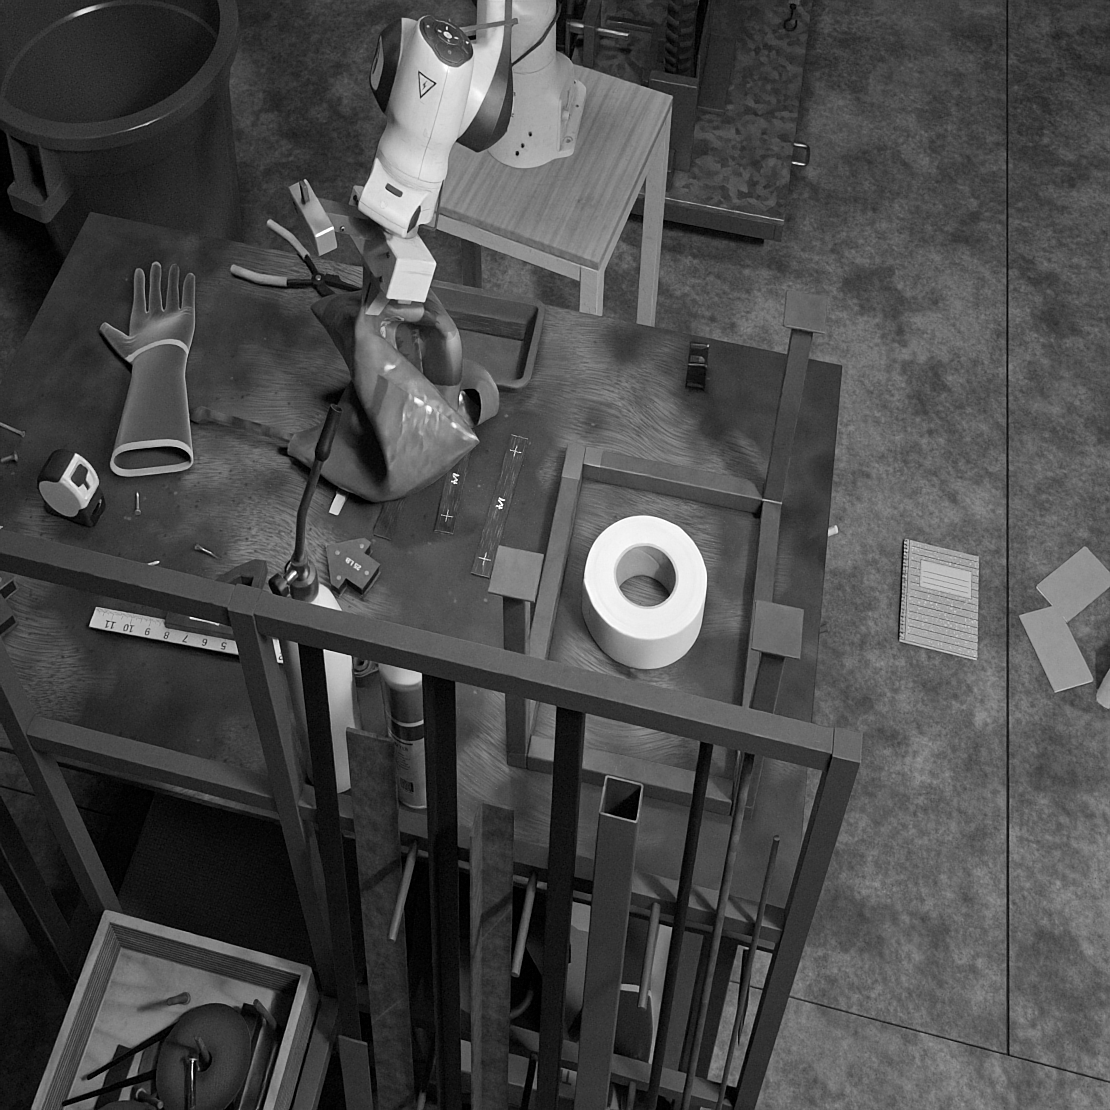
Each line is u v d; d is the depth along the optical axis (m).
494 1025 1.547
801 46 3.503
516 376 1.873
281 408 1.842
